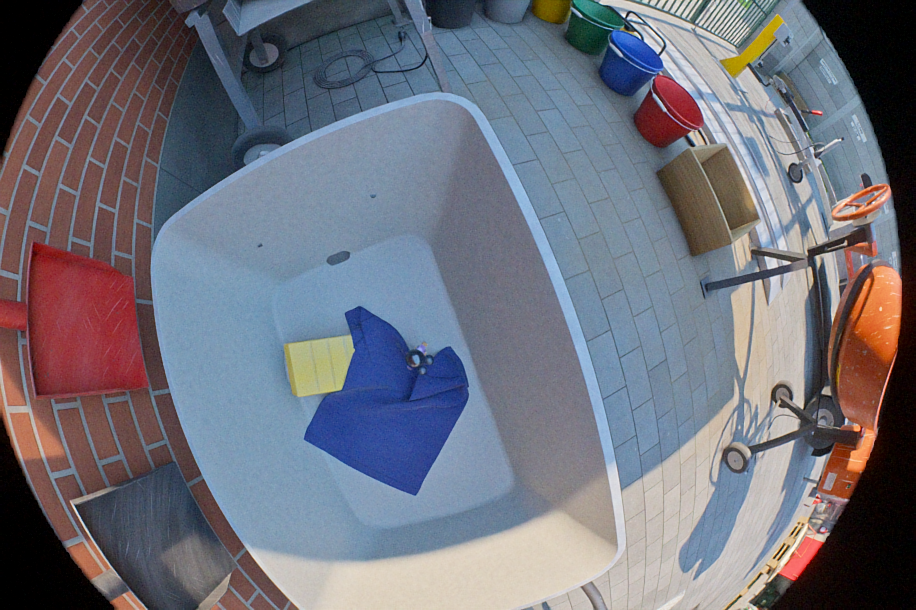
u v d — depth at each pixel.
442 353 0.549
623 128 0.990
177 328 0.351
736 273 0.908
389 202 0.509
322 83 1.010
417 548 0.438
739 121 1.069
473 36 1.058
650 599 0.633
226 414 0.379
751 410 0.811
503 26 1.077
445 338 0.564
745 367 0.846
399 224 0.563
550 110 0.992
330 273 0.579
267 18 0.329
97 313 0.228
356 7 0.968
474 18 1.086
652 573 0.687
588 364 0.318
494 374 0.500
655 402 0.839
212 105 0.766
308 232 0.497
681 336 0.871
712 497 0.748
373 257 0.584
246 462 0.368
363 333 0.530
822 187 0.574
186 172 0.611
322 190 0.436
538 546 0.374
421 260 0.584
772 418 0.791
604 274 0.902
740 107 1.102
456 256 0.509
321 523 0.424
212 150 0.771
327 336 0.563
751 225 0.694
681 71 1.049
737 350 0.858
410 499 0.517
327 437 0.532
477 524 0.467
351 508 0.507
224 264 0.461
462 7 0.920
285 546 0.327
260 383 0.473
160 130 0.468
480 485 0.522
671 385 0.846
